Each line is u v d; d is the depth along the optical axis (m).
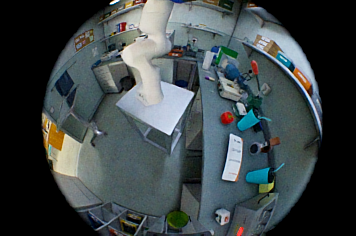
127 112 0.500
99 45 0.712
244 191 0.307
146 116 0.493
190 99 0.605
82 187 0.431
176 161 1.188
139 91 0.496
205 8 0.457
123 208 0.586
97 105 1.410
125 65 1.522
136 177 0.974
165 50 0.313
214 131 0.483
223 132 0.487
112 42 0.911
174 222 0.099
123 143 1.188
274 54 0.232
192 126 0.946
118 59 0.931
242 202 0.267
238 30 0.631
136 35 0.954
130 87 1.749
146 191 0.895
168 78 1.334
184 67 1.680
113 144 1.140
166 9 0.097
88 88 0.992
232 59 0.670
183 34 1.033
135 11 0.403
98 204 0.453
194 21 0.763
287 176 0.168
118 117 1.397
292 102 0.235
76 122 0.794
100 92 1.425
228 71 0.699
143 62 0.283
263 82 0.531
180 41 1.172
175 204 0.849
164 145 1.285
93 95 1.207
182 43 1.209
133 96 0.560
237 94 0.575
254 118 0.373
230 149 0.396
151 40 0.242
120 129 1.292
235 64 0.712
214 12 0.502
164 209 0.782
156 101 0.536
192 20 0.748
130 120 0.726
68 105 0.366
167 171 1.098
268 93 0.487
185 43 1.205
